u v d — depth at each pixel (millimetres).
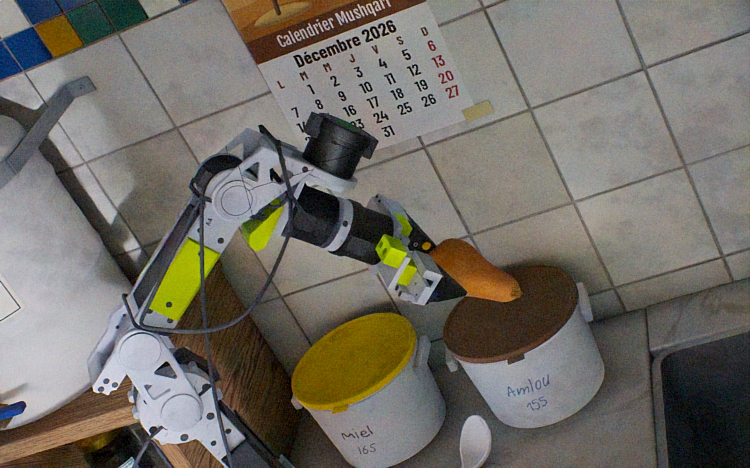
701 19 1533
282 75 1646
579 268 1749
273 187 1278
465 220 1731
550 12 1552
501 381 1610
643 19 1542
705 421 1705
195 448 1620
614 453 1547
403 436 1699
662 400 1590
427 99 1637
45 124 1625
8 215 1532
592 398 1649
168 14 1623
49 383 1593
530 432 1649
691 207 1673
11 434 1623
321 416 1694
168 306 1287
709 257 1710
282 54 1630
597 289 1763
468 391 1782
